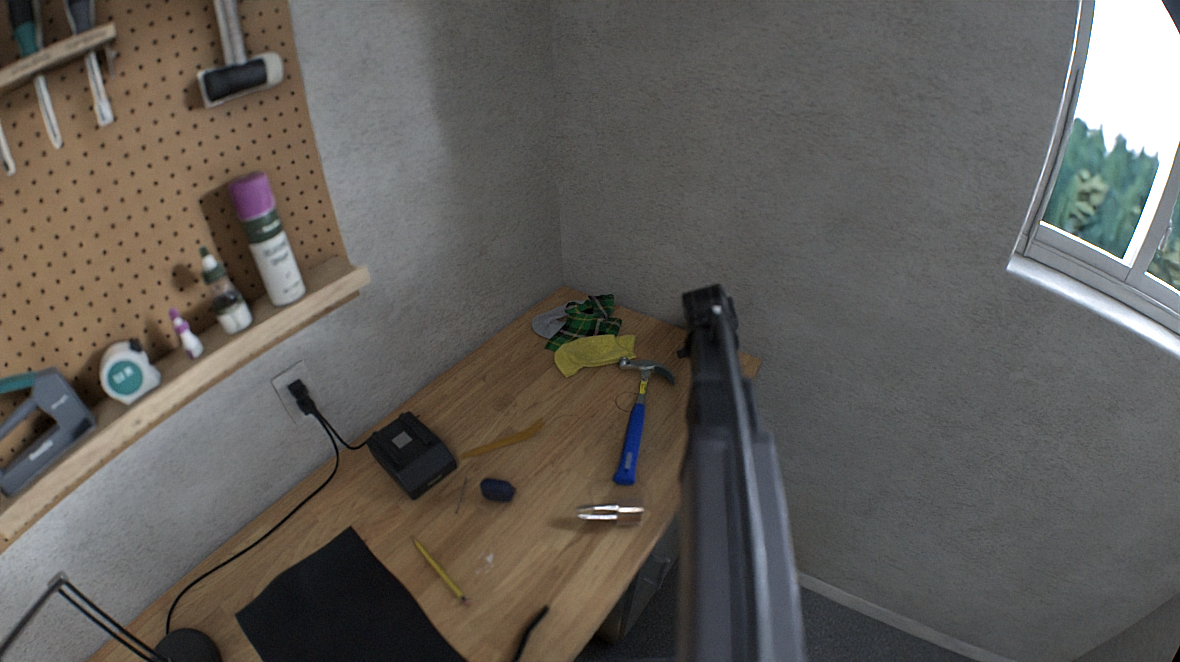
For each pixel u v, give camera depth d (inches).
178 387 17.37
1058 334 21.89
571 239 48.46
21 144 9.49
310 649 20.55
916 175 24.82
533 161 41.03
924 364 30.89
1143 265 17.42
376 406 35.85
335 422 32.69
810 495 45.94
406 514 28.76
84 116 11.79
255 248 20.42
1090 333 19.88
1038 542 28.42
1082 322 20.14
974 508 32.62
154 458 20.59
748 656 10.95
